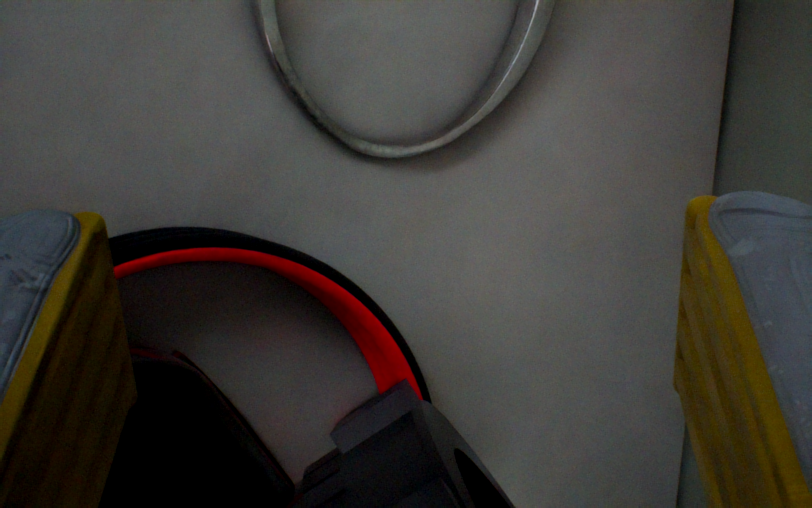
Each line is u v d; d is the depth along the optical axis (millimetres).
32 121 206
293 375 229
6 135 205
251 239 210
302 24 224
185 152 217
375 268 234
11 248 138
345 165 230
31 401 123
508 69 236
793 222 138
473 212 241
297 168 226
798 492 109
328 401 233
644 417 263
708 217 141
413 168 235
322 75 226
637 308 259
